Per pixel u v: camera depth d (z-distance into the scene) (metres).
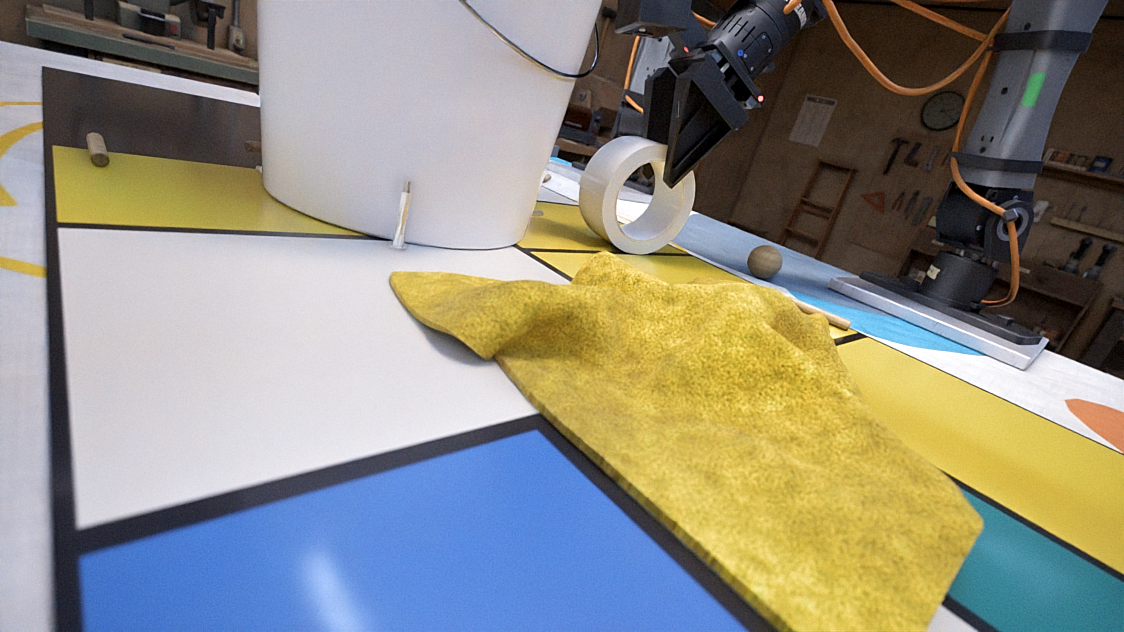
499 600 0.129
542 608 0.130
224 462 0.145
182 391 0.167
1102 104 3.561
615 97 3.338
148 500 0.128
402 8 0.297
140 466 0.137
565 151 3.108
